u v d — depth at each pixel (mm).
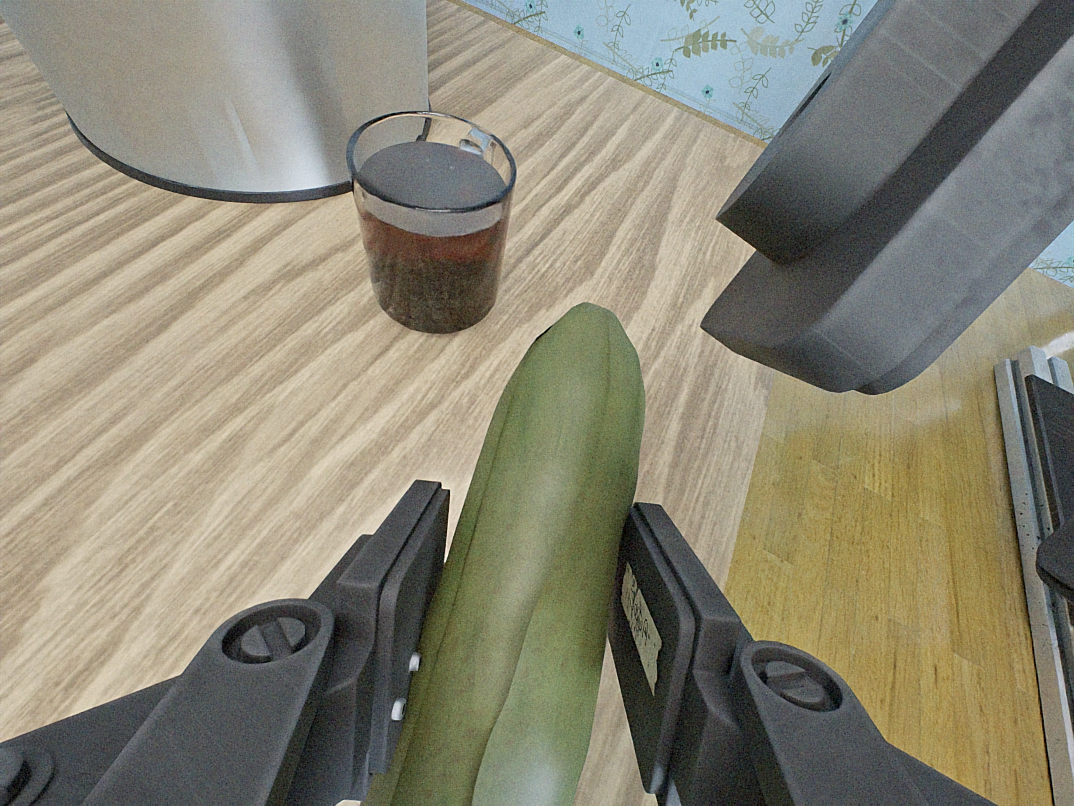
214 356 237
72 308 235
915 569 257
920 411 324
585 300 311
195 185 285
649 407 276
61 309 233
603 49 494
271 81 245
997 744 217
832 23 400
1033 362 334
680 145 446
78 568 180
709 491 254
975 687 229
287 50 238
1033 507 283
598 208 367
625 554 89
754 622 224
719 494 255
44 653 165
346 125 286
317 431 227
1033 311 424
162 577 184
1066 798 204
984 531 281
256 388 232
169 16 211
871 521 268
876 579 249
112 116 253
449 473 230
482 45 470
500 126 400
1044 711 227
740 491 258
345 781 52
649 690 66
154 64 226
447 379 258
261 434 221
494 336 280
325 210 306
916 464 298
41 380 213
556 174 380
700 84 478
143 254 260
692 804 53
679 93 493
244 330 248
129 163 281
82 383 216
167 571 185
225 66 232
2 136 283
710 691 54
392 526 69
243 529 198
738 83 463
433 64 431
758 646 55
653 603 69
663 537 77
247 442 218
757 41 432
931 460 302
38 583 175
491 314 288
